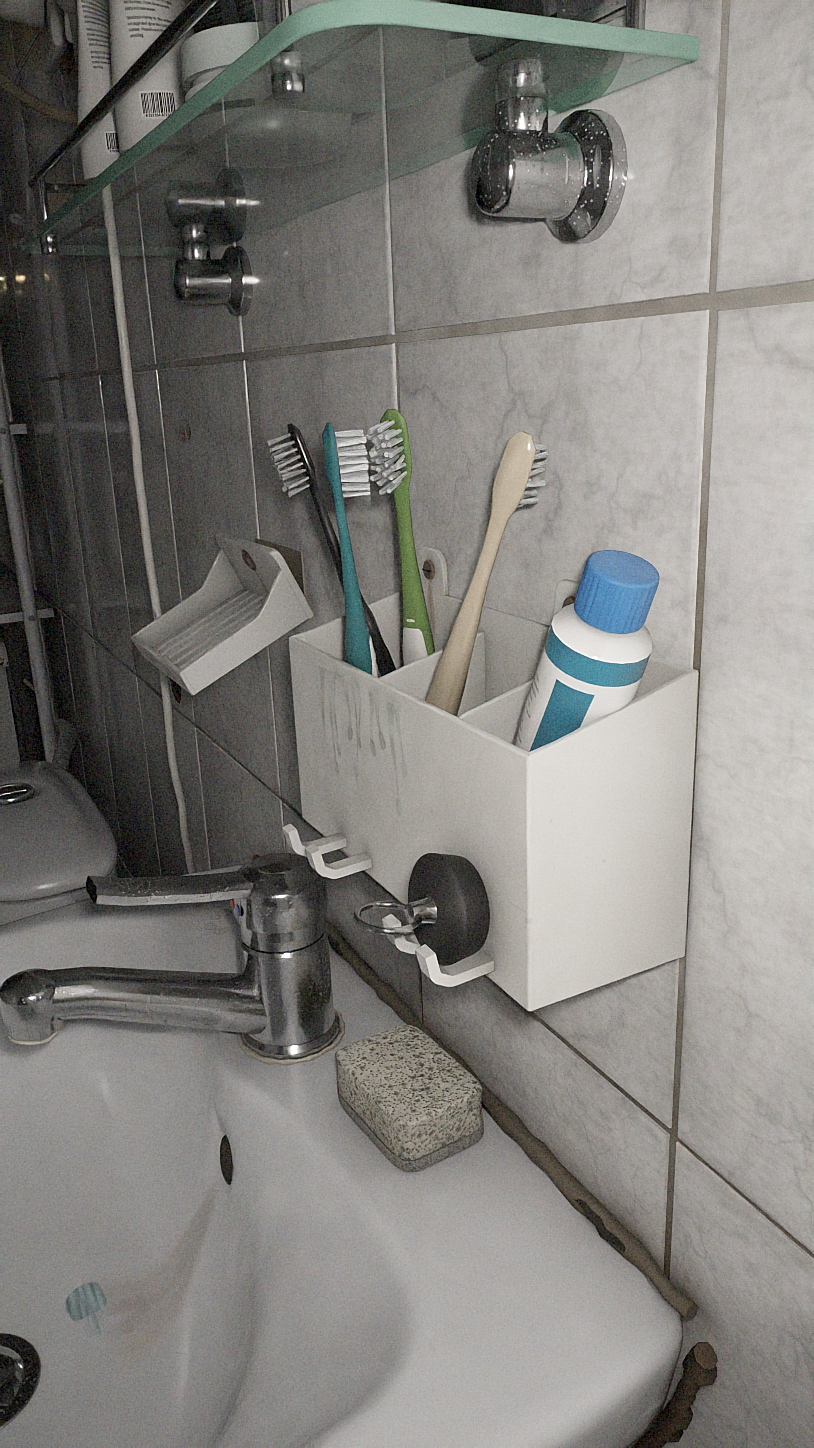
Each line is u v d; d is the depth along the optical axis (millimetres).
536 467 374
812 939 325
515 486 371
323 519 474
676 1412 427
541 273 384
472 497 454
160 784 1098
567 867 340
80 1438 515
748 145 292
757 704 327
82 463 1154
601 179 335
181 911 744
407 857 412
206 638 669
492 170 330
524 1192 475
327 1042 583
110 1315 580
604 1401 382
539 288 387
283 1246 498
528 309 395
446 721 363
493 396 426
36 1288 604
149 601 997
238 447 703
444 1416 374
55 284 1113
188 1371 529
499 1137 510
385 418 407
